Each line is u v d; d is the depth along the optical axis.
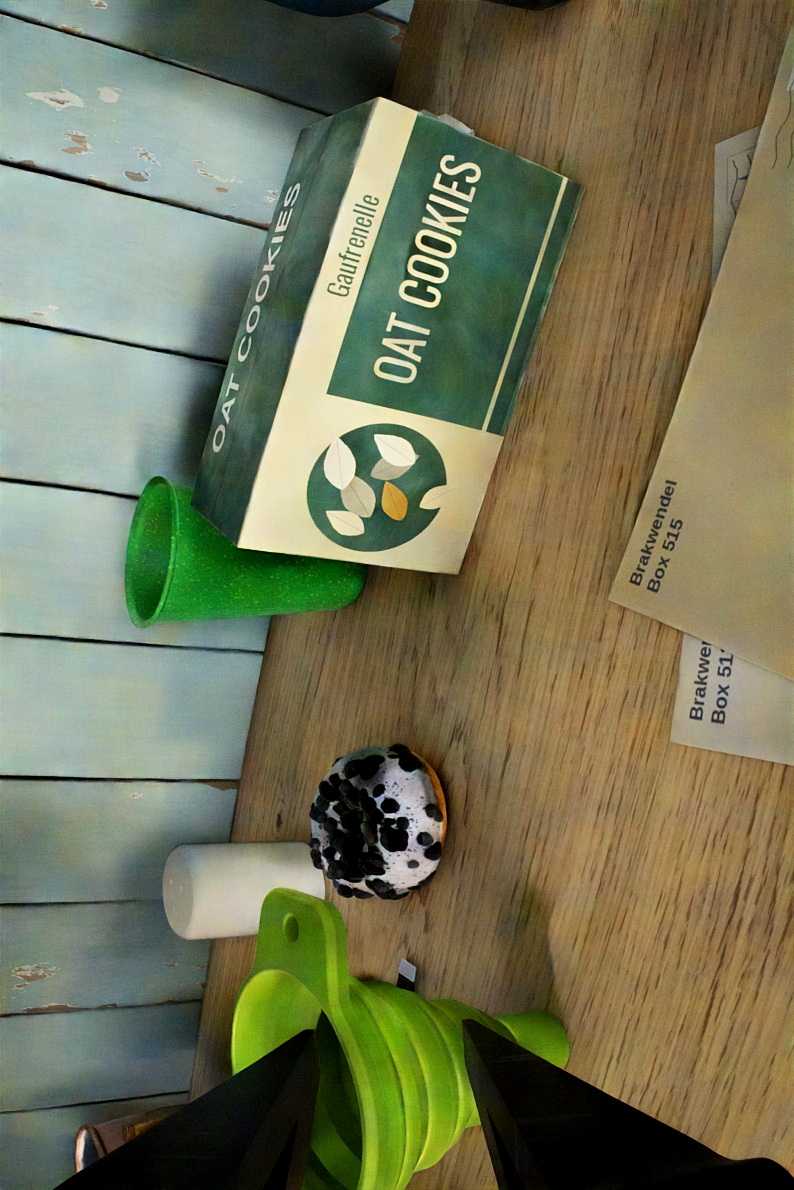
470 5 0.447
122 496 0.507
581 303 0.342
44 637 0.486
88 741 0.506
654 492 0.294
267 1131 0.101
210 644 0.533
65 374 0.460
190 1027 0.575
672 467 0.288
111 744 0.513
